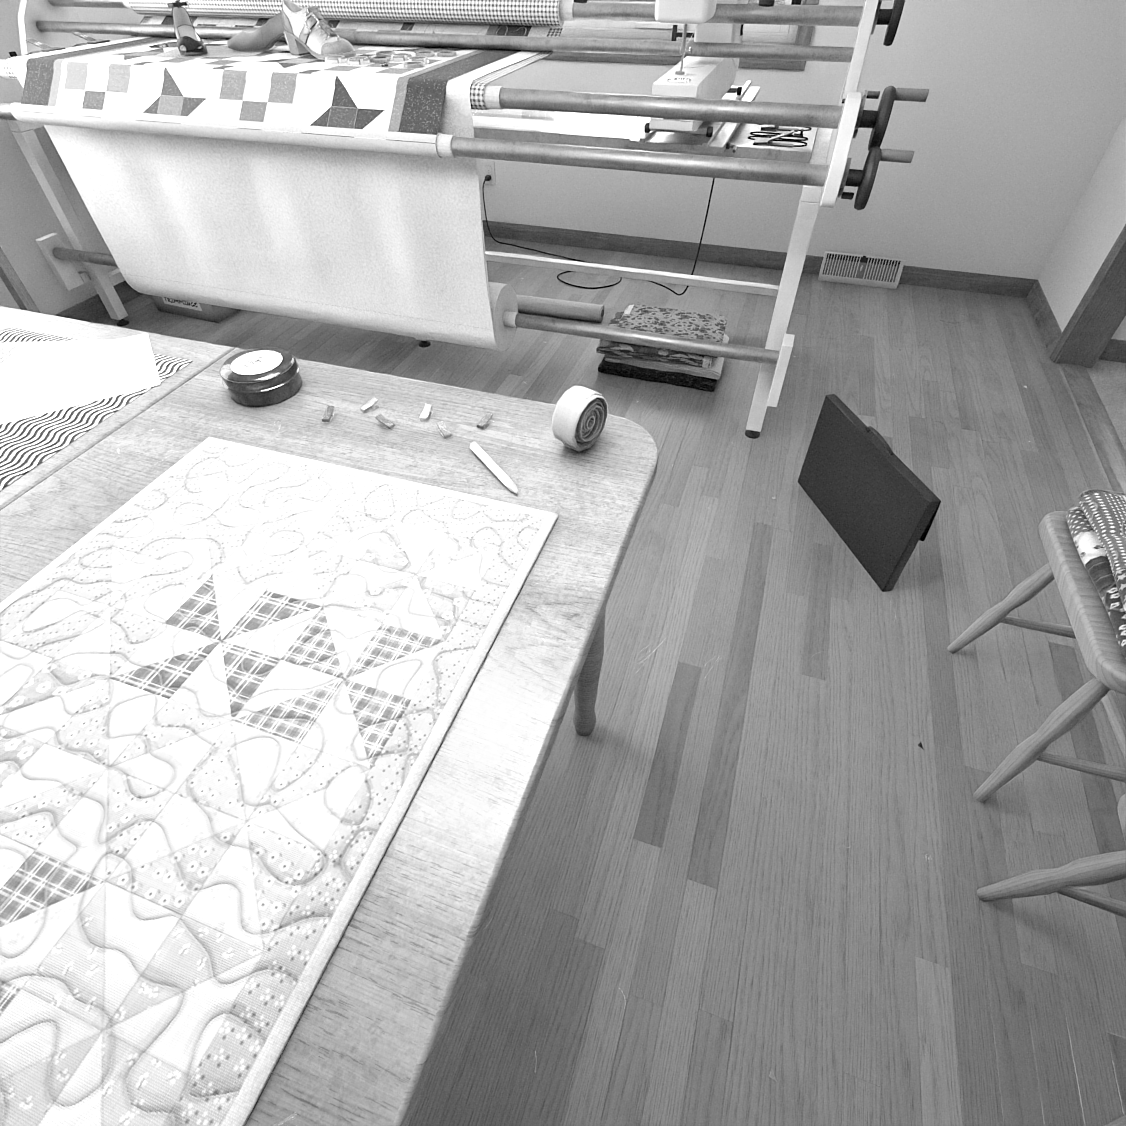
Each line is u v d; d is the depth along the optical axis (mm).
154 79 1787
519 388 2428
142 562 715
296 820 508
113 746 556
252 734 562
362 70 1687
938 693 1462
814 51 1667
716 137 1750
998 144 2616
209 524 759
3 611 666
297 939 449
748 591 1689
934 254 2952
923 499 1478
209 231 2098
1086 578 1104
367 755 547
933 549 1792
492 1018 1040
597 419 849
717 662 1530
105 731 566
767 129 1982
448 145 1574
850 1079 981
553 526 756
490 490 805
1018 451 2112
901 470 1544
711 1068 992
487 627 644
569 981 1075
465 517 763
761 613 1635
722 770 1337
